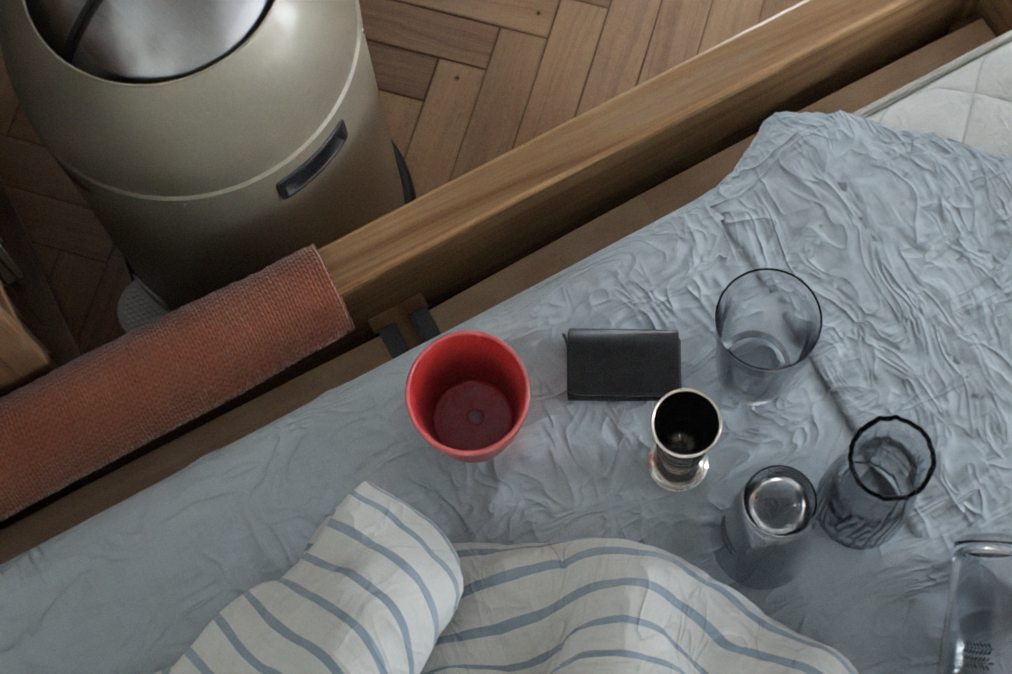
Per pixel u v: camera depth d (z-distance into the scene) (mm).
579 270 1646
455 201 1741
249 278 1721
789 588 1538
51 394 1679
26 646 1550
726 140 1922
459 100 2294
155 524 1579
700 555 1548
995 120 1671
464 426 1585
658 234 1649
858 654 1517
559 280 1644
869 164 1651
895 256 1622
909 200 1641
